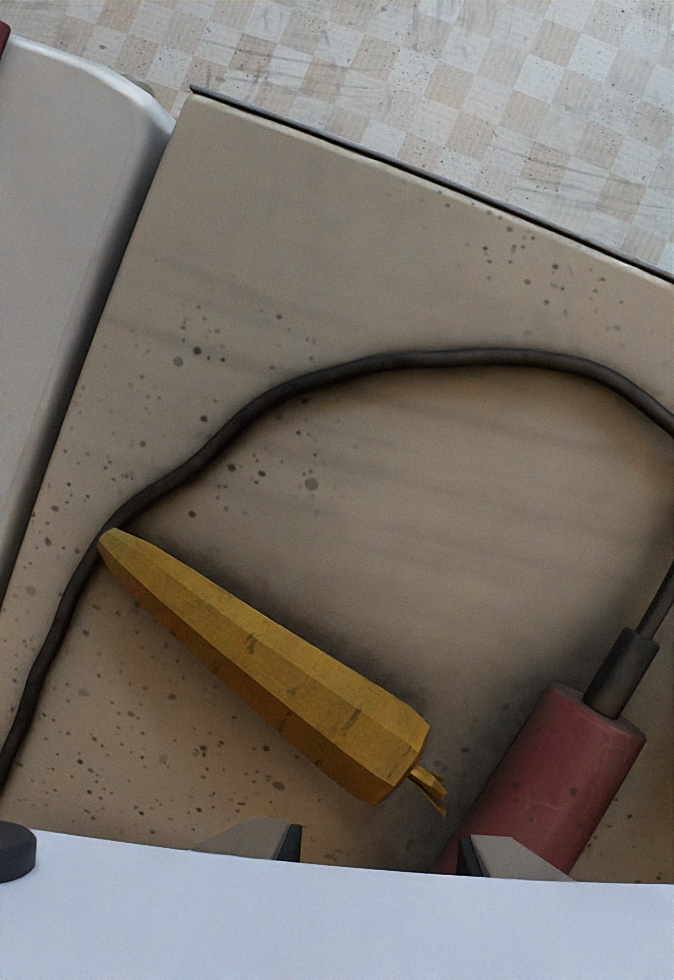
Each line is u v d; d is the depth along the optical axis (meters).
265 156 0.219
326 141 0.217
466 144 0.939
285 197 0.220
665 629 0.223
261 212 0.221
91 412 0.236
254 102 0.964
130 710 0.249
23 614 0.249
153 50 0.970
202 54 0.963
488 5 0.910
